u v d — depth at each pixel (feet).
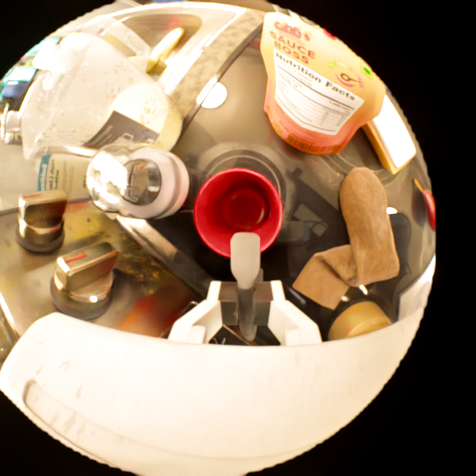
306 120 0.468
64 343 0.195
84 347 0.191
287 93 0.431
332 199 0.703
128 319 0.461
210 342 0.512
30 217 0.405
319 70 0.257
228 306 0.289
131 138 0.668
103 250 0.412
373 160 0.581
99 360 0.174
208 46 0.748
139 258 0.678
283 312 0.237
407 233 0.537
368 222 0.606
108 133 0.567
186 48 0.792
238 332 0.625
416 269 0.505
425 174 0.360
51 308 0.359
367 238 0.607
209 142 0.867
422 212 0.451
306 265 0.772
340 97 0.295
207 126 0.856
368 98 0.221
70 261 0.334
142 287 0.577
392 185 0.552
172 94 0.881
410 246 0.531
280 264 0.837
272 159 0.776
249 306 0.306
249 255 0.265
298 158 0.731
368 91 0.197
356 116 0.329
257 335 0.886
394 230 0.580
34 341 0.191
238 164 0.836
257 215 0.819
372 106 0.238
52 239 0.469
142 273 0.626
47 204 0.436
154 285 0.612
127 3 2.309
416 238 0.501
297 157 0.732
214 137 0.854
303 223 0.771
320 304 0.784
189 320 0.253
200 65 0.791
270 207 0.670
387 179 0.562
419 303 0.398
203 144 0.880
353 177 0.625
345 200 0.656
